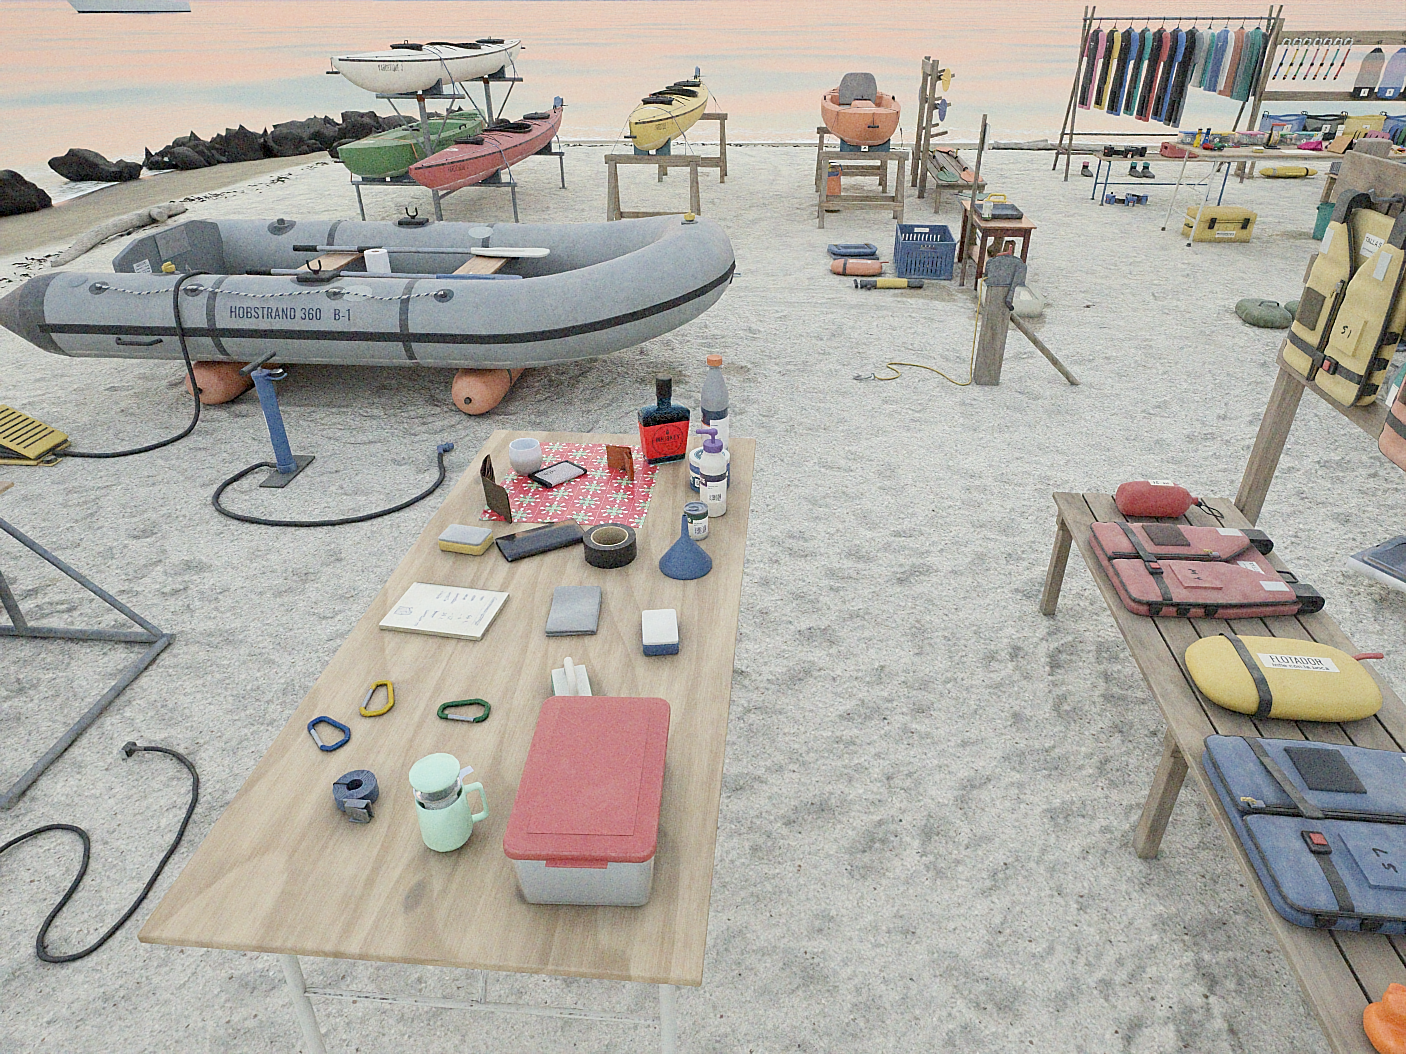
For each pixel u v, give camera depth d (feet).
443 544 6.456
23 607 10.147
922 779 7.870
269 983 6.256
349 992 4.742
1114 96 33.055
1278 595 7.532
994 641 9.554
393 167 25.790
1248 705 6.446
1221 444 13.744
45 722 8.528
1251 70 31.853
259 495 12.426
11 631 9.630
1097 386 15.810
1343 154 23.103
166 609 10.105
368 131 48.765
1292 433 14.082
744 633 9.689
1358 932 5.052
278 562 10.943
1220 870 7.040
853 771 7.954
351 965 6.371
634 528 6.762
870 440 13.909
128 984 6.253
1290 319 18.423
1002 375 16.285
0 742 8.299
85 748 8.223
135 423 14.558
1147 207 29.267
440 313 13.479
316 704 5.083
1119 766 7.996
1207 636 7.396
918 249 21.476
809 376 16.273
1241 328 18.551
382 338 13.639
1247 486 9.198
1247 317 18.745
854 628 9.759
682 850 4.203
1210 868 7.057
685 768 4.651
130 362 17.016
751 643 9.538
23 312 14.023
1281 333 18.268
